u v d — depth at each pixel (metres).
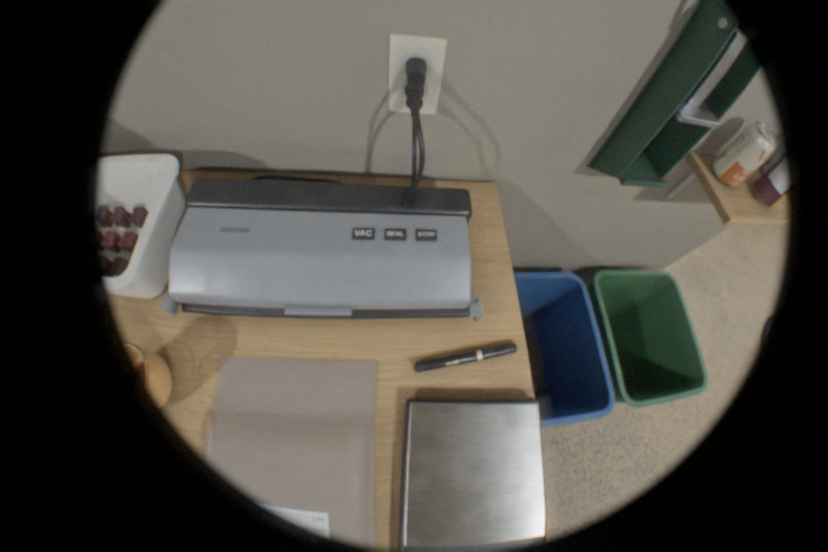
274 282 0.343
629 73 0.404
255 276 0.341
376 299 0.360
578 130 0.493
